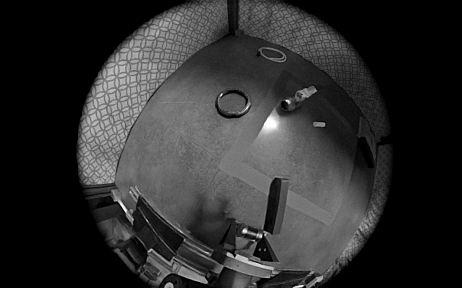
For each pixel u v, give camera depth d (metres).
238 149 0.243
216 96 0.262
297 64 0.286
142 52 0.123
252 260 0.104
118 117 0.184
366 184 0.218
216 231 0.218
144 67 0.170
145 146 0.248
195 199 0.230
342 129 0.250
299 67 0.284
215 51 0.295
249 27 0.263
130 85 0.167
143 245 0.117
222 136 0.248
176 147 0.246
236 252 0.103
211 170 0.238
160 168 0.239
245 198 0.230
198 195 0.231
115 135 0.197
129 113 0.219
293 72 0.278
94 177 0.127
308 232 0.210
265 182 0.234
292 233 0.213
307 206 0.223
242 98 0.261
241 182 0.234
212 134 0.249
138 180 0.235
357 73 0.145
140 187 0.232
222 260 0.092
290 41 0.255
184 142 0.247
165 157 0.243
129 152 0.246
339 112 0.259
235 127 0.250
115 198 0.194
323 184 0.229
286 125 0.250
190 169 0.239
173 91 0.269
